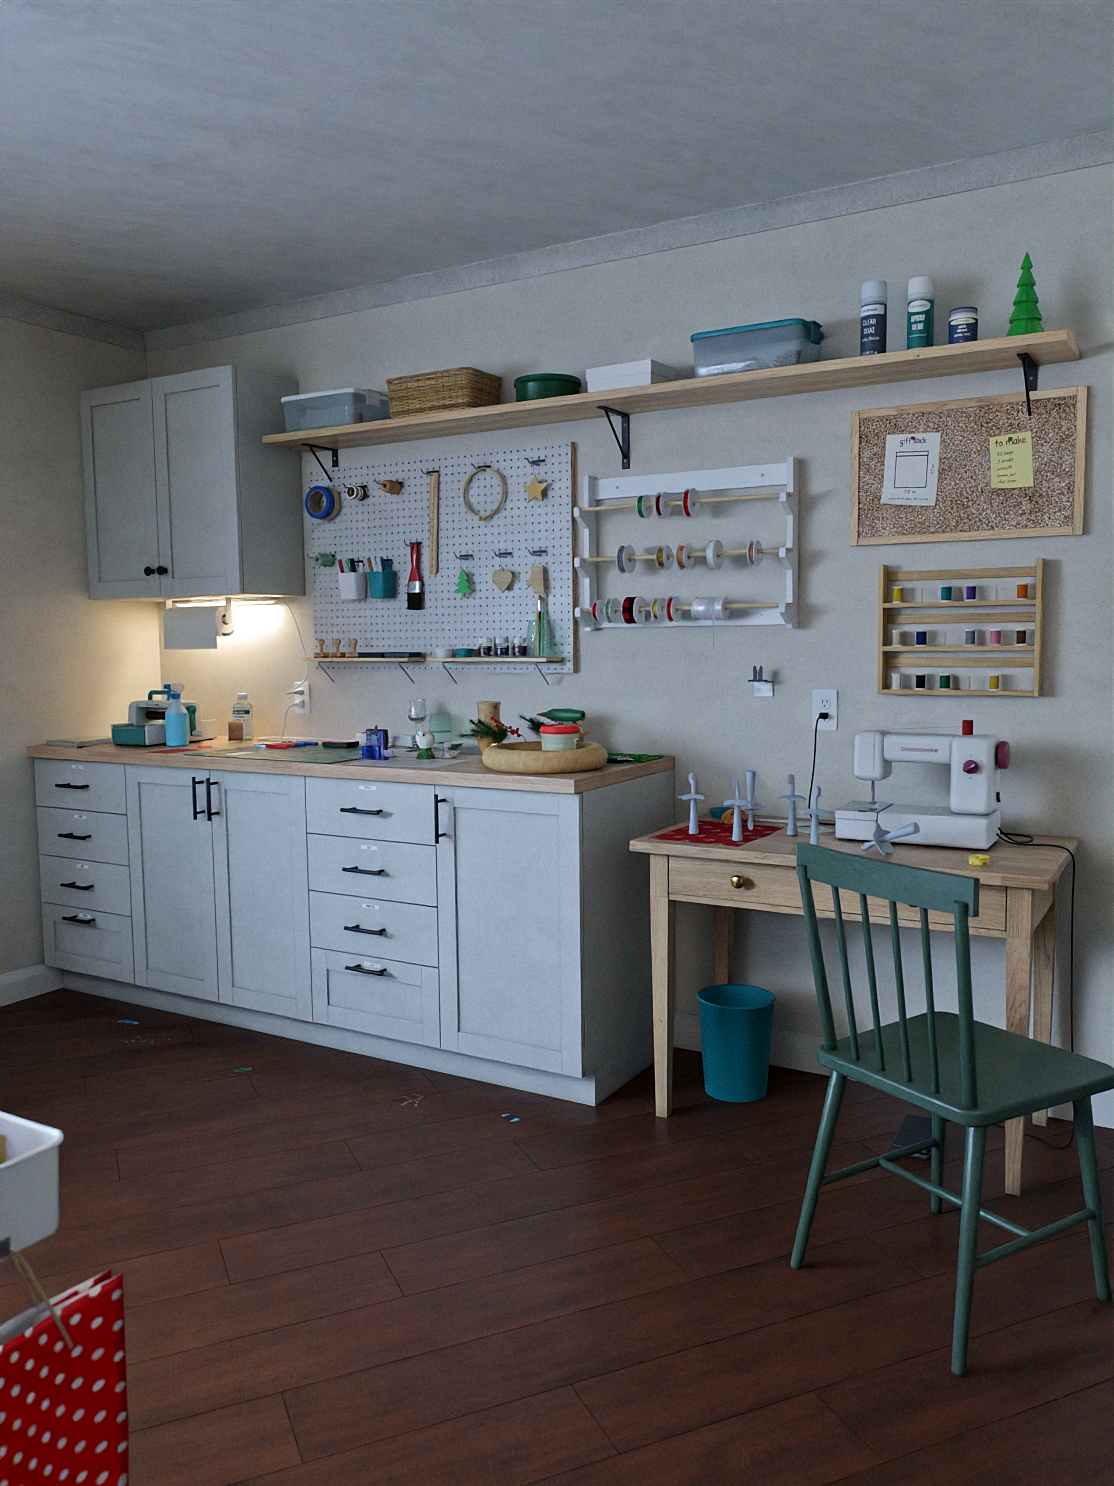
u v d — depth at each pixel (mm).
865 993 3238
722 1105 3099
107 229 3290
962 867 2568
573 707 3637
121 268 3636
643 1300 2196
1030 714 2956
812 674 3237
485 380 3546
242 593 3896
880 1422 1849
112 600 4355
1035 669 2892
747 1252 2362
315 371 4050
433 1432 1839
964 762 2779
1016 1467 1746
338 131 2672
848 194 3040
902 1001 2063
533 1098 3162
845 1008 3271
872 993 2120
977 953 3074
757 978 3399
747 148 2794
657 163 2876
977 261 2927
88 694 4296
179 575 4035
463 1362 2015
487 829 3129
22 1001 4071
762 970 3389
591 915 3046
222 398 3849
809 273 3145
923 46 2317
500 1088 3235
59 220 3215
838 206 3073
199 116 2587
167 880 3796
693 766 3445
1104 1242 2166
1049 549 2900
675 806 3487
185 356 4363
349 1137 2929
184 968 3790
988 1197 2579
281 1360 2027
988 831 2736
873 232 3051
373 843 3326
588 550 3504
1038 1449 1784
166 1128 2997
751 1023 3085
